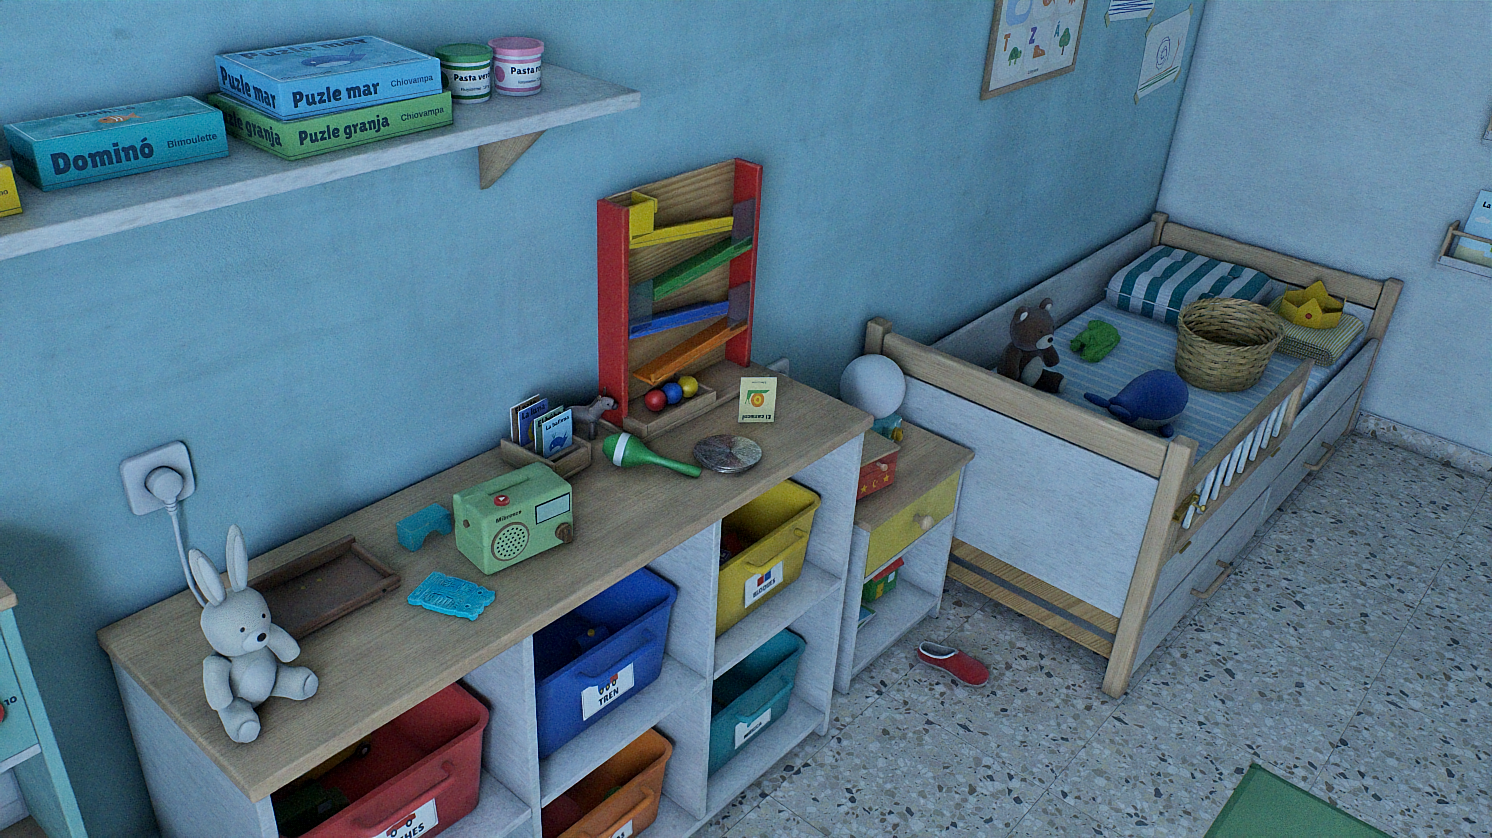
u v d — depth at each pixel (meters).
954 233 2.898
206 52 1.347
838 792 2.337
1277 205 3.658
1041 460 2.528
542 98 1.540
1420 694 2.681
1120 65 3.279
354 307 1.631
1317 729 2.565
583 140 1.842
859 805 2.312
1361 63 3.366
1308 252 3.647
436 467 1.862
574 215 1.887
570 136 1.818
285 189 1.250
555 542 1.688
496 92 1.552
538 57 1.535
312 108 1.282
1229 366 3.125
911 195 2.672
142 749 1.580
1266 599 2.956
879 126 2.466
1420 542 3.214
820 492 2.205
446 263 1.725
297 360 1.592
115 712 1.579
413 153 1.355
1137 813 2.333
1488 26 3.137
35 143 1.132
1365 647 2.815
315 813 1.646
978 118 2.776
